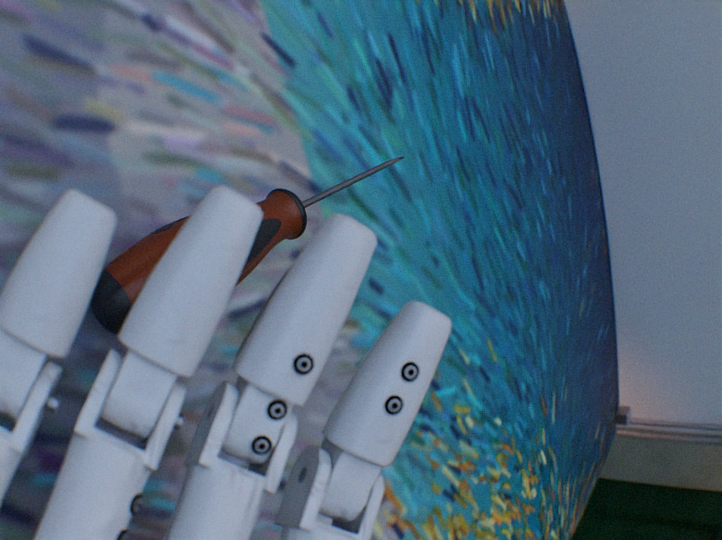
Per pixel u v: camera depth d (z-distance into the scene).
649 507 1.119
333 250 0.091
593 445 0.562
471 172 0.314
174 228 0.145
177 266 0.081
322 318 0.090
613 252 0.577
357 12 0.232
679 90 0.453
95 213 0.073
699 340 0.549
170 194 0.164
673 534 1.025
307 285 0.090
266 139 0.194
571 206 0.465
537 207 0.398
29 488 0.125
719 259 0.498
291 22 0.201
